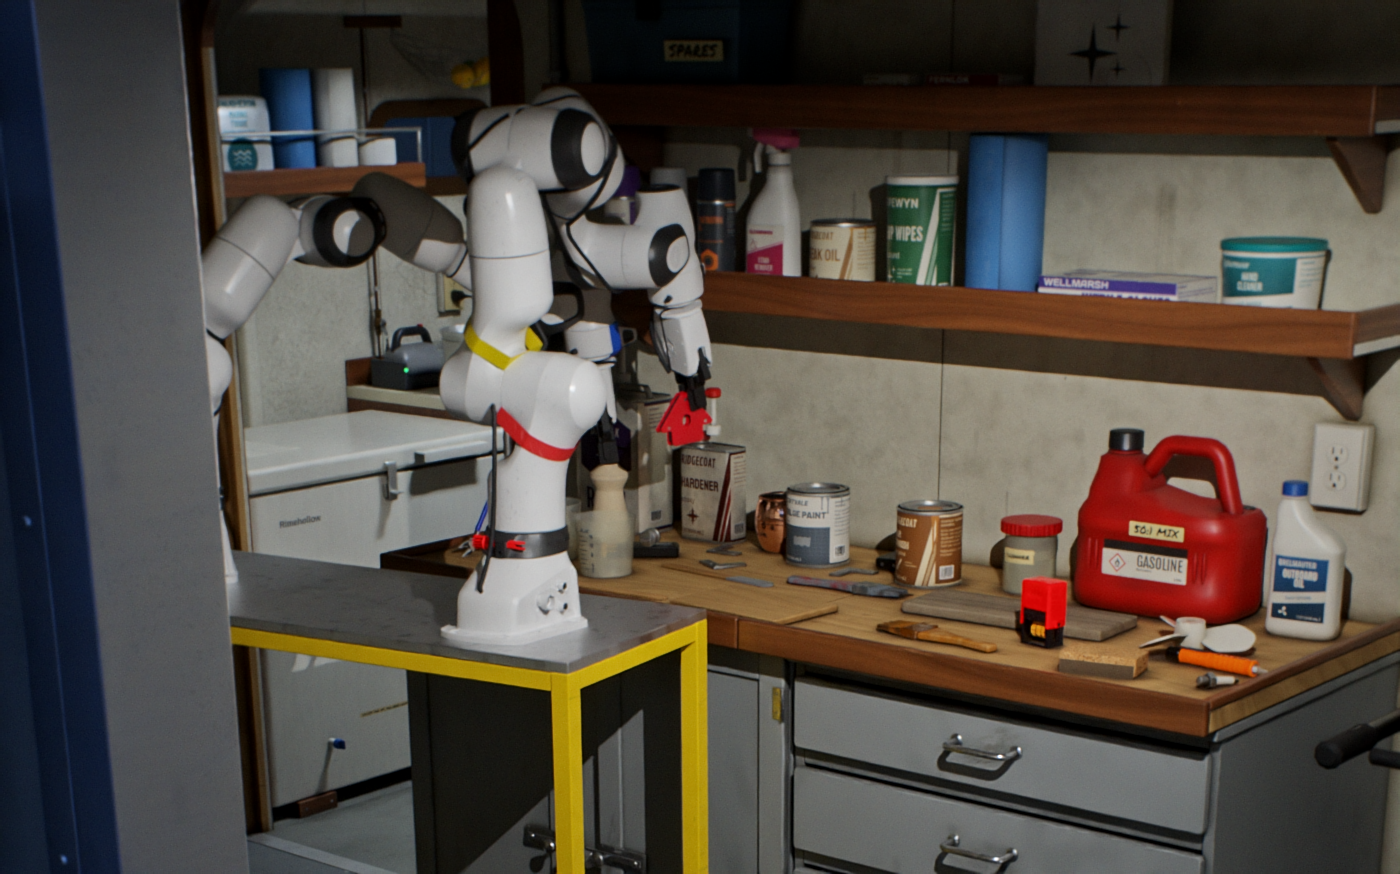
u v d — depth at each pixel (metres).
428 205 3.720
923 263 3.679
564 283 3.880
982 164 3.542
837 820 3.531
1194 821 3.136
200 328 1.298
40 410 1.266
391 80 6.192
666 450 4.172
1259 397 3.535
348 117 5.786
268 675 5.476
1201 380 3.588
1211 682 3.142
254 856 5.368
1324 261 3.417
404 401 6.159
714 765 3.668
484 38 6.413
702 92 3.777
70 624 1.301
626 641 3.290
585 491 4.226
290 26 5.906
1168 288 3.404
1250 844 3.234
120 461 1.276
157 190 1.259
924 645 3.393
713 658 3.603
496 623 3.281
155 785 1.340
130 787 1.327
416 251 3.735
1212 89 3.231
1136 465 3.541
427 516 5.763
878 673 3.352
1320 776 3.366
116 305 1.253
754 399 4.143
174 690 1.337
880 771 3.476
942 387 3.887
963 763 3.352
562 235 3.527
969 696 3.337
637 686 3.729
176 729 1.343
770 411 4.128
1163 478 3.586
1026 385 3.785
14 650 1.364
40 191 1.215
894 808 3.455
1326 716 3.338
